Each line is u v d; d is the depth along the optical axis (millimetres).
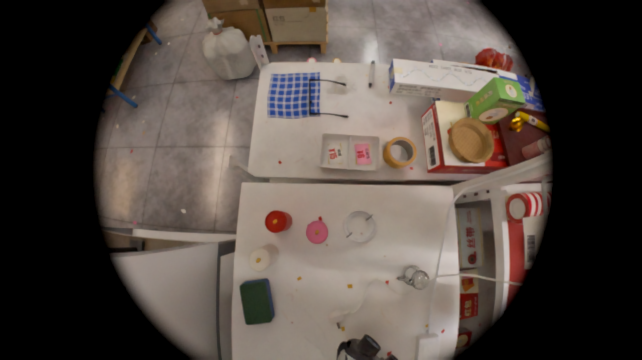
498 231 434
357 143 707
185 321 398
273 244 493
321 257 486
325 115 736
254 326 444
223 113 1519
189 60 1660
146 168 1410
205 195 1361
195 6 1862
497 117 560
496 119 572
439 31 1747
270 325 445
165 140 1466
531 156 554
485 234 798
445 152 585
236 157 1430
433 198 521
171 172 1402
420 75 637
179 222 1313
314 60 1009
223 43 1251
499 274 411
